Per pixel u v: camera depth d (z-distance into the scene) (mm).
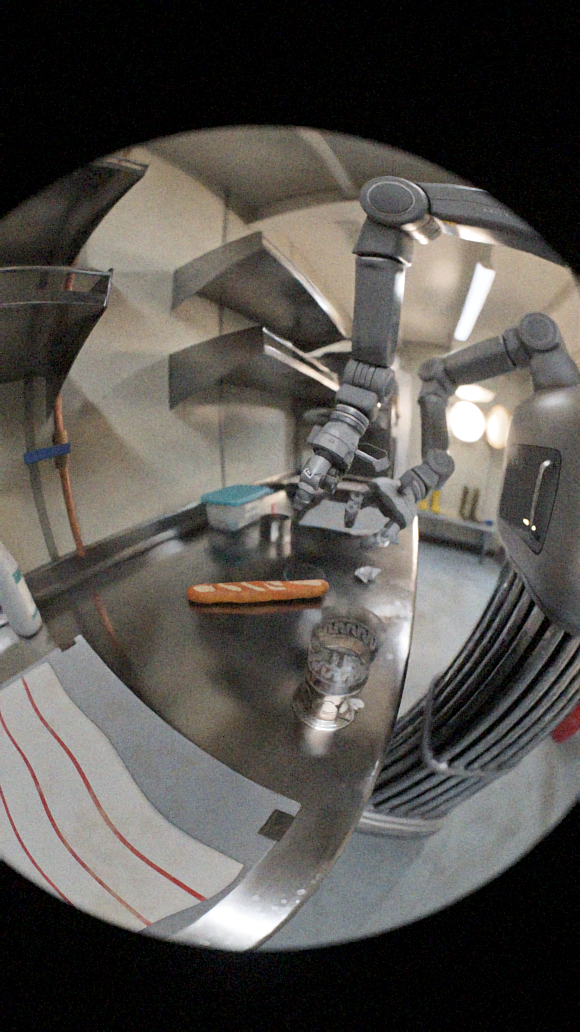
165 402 597
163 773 159
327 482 366
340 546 627
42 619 343
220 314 637
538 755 362
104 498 522
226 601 421
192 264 394
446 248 441
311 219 443
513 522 254
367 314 242
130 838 85
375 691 255
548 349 147
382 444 1706
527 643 195
